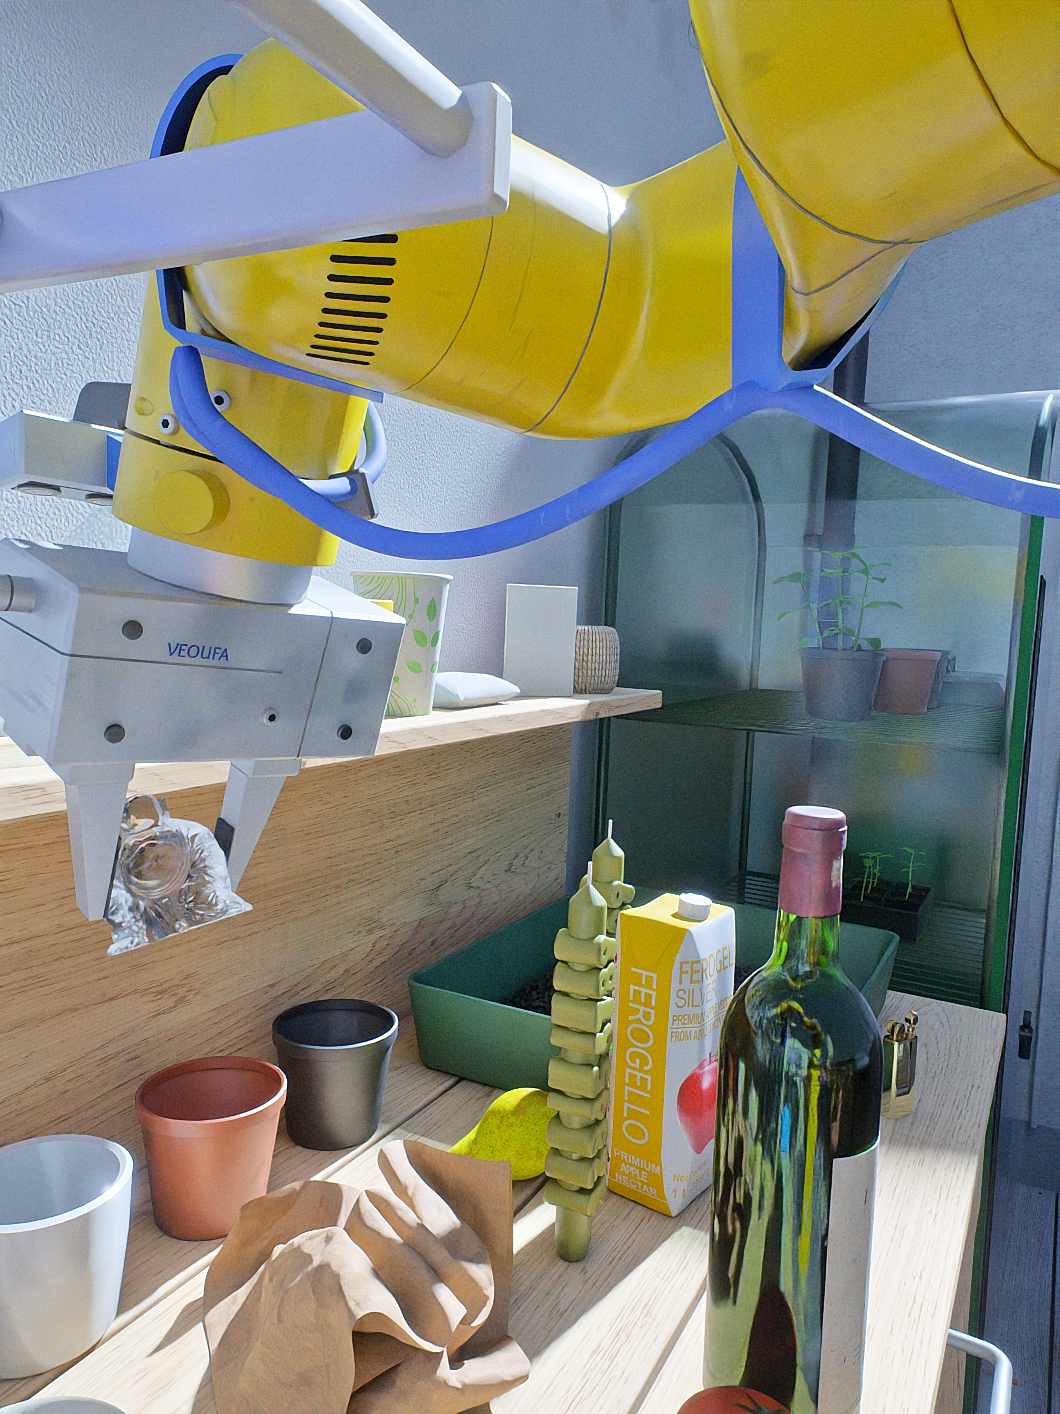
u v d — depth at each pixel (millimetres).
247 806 397
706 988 653
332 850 845
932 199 159
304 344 255
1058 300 2202
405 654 780
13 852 590
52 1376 518
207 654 334
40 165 602
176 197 189
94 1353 530
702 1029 653
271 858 780
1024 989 2325
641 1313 573
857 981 1057
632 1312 574
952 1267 628
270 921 786
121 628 311
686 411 289
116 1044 666
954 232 2287
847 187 159
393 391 285
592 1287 593
